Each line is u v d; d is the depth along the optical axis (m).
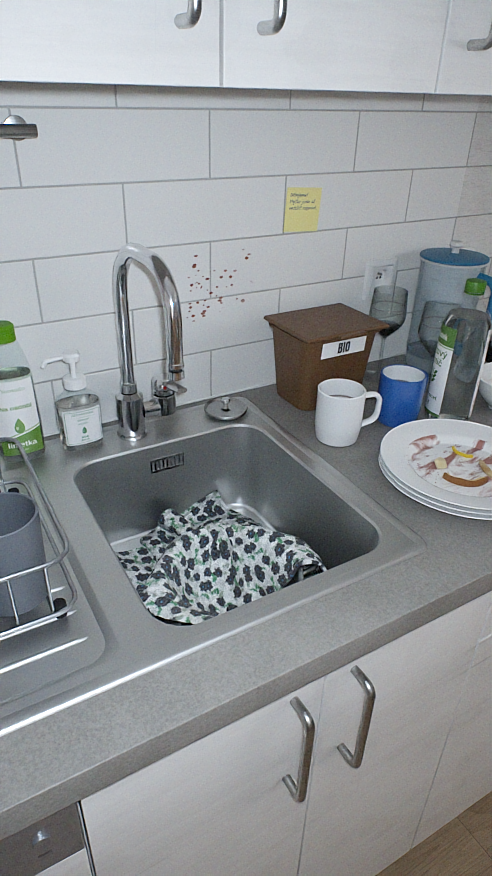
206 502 1.112
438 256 1.192
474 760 1.154
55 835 0.579
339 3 0.622
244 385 1.202
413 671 0.827
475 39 0.716
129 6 0.529
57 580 0.736
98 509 1.001
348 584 0.735
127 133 0.876
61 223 0.887
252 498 1.135
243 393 1.194
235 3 0.572
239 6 0.575
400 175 1.159
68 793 0.530
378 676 0.779
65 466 0.945
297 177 1.049
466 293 0.993
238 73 0.603
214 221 1.008
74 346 0.985
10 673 0.618
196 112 0.912
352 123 1.055
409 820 1.120
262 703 0.626
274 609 0.692
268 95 0.956
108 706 0.583
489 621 0.881
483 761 1.186
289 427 1.077
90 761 0.535
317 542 0.974
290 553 0.869
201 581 0.890
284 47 0.614
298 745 0.754
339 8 0.625
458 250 1.204
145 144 0.896
